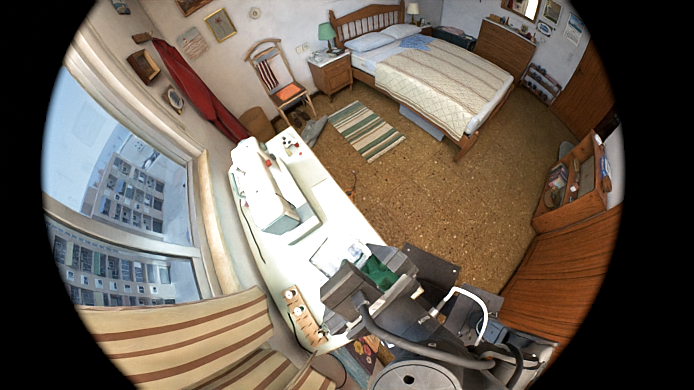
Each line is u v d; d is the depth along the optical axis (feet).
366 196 4.749
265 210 1.363
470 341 0.953
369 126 5.962
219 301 0.741
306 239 2.099
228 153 3.803
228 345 0.574
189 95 2.792
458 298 1.310
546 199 2.744
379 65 4.992
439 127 4.430
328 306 0.371
